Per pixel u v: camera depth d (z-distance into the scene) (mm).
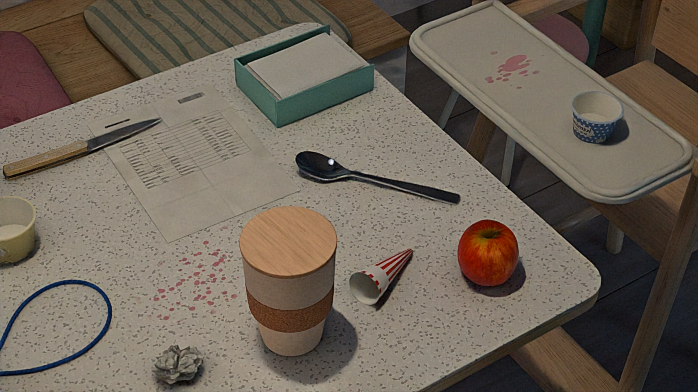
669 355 2049
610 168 1263
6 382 1070
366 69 1380
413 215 1245
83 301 1146
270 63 1391
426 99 2605
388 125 1361
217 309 1140
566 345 1656
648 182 1241
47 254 1195
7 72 1845
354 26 2034
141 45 1914
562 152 1282
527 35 1455
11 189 1270
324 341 1110
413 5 2735
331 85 1361
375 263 1157
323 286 1025
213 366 1086
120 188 1273
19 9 2063
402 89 2115
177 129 1350
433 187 1279
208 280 1169
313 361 1091
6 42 1914
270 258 1005
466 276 1164
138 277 1172
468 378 2005
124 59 1917
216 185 1277
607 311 2126
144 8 2009
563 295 1158
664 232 1484
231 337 1113
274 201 1259
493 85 1375
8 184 1276
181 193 1267
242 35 1934
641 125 1320
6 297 1150
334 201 1260
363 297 1153
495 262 1127
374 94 1407
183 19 1970
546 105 1346
